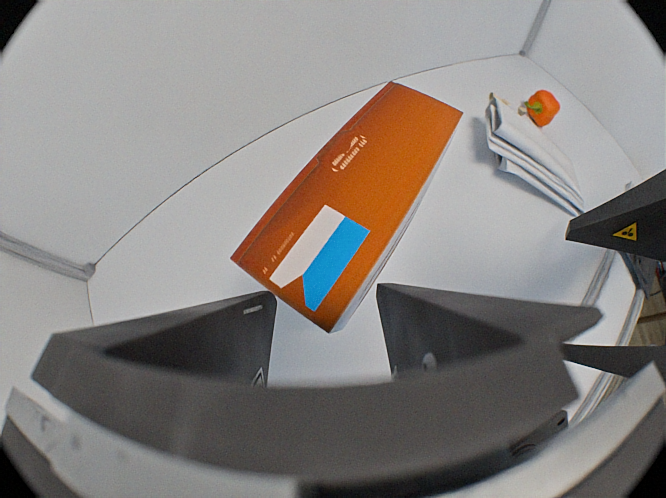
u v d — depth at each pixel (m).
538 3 0.276
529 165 0.272
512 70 0.436
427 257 0.284
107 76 0.139
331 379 0.246
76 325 0.238
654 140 0.210
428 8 0.265
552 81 0.434
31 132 0.102
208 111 0.271
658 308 0.684
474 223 0.295
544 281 0.259
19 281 0.147
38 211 0.167
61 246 0.233
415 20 0.285
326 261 0.084
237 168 0.349
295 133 0.364
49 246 0.212
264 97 0.306
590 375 0.199
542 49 0.409
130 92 0.175
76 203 0.217
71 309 0.242
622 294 0.228
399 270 0.282
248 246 0.089
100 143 0.192
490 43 0.402
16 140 0.089
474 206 0.303
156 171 0.290
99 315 0.284
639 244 0.052
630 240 0.056
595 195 0.297
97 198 0.242
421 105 0.108
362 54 0.318
